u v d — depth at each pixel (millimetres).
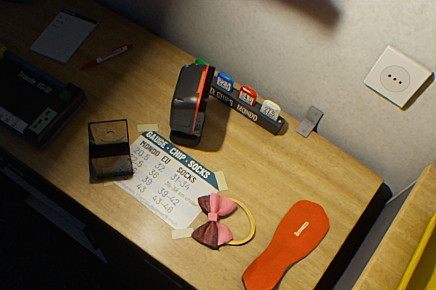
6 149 742
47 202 1234
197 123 657
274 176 735
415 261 554
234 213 717
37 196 1238
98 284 1603
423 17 460
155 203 718
